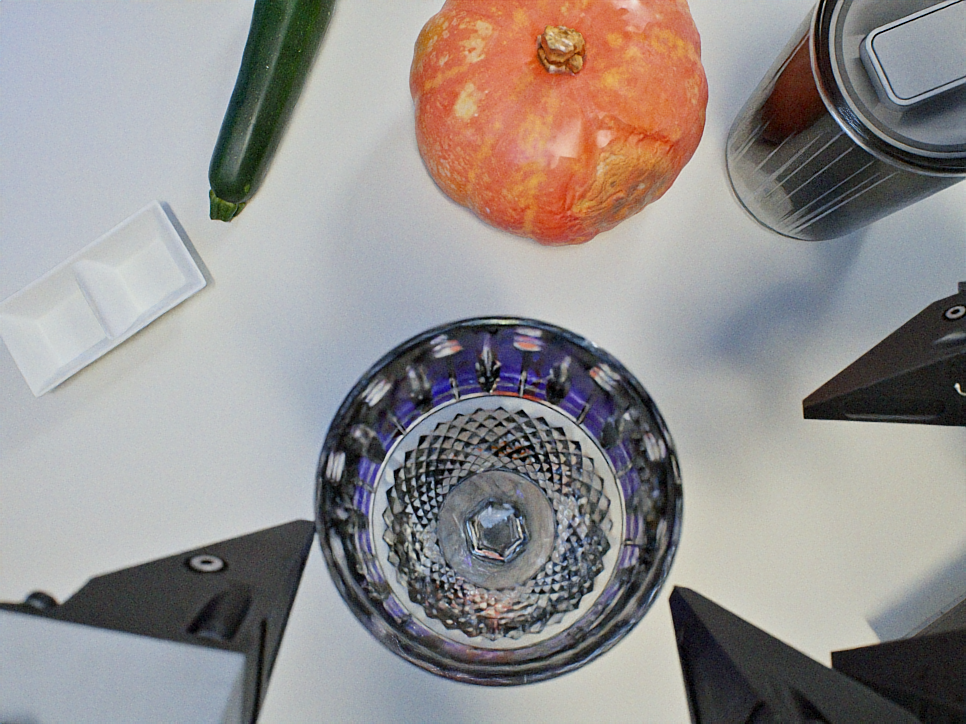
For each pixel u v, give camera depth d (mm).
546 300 492
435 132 419
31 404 510
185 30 518
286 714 488
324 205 505
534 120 398
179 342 506
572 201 412
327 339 500
